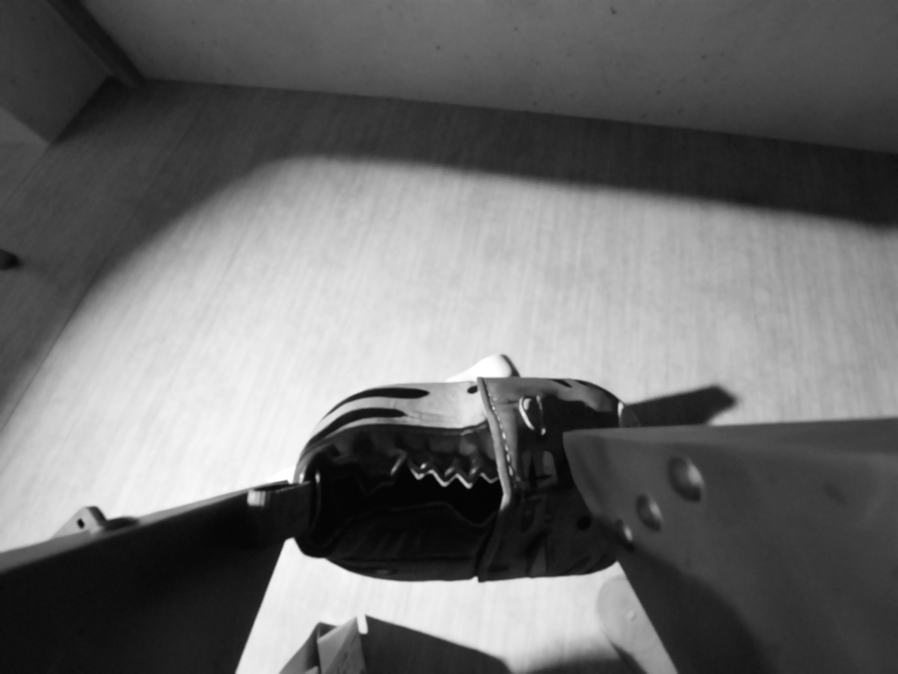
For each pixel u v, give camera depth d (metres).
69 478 0.410
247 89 0.641
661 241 0.474
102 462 0.414
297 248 0.507
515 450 0.092
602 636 0.327
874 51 0.403
